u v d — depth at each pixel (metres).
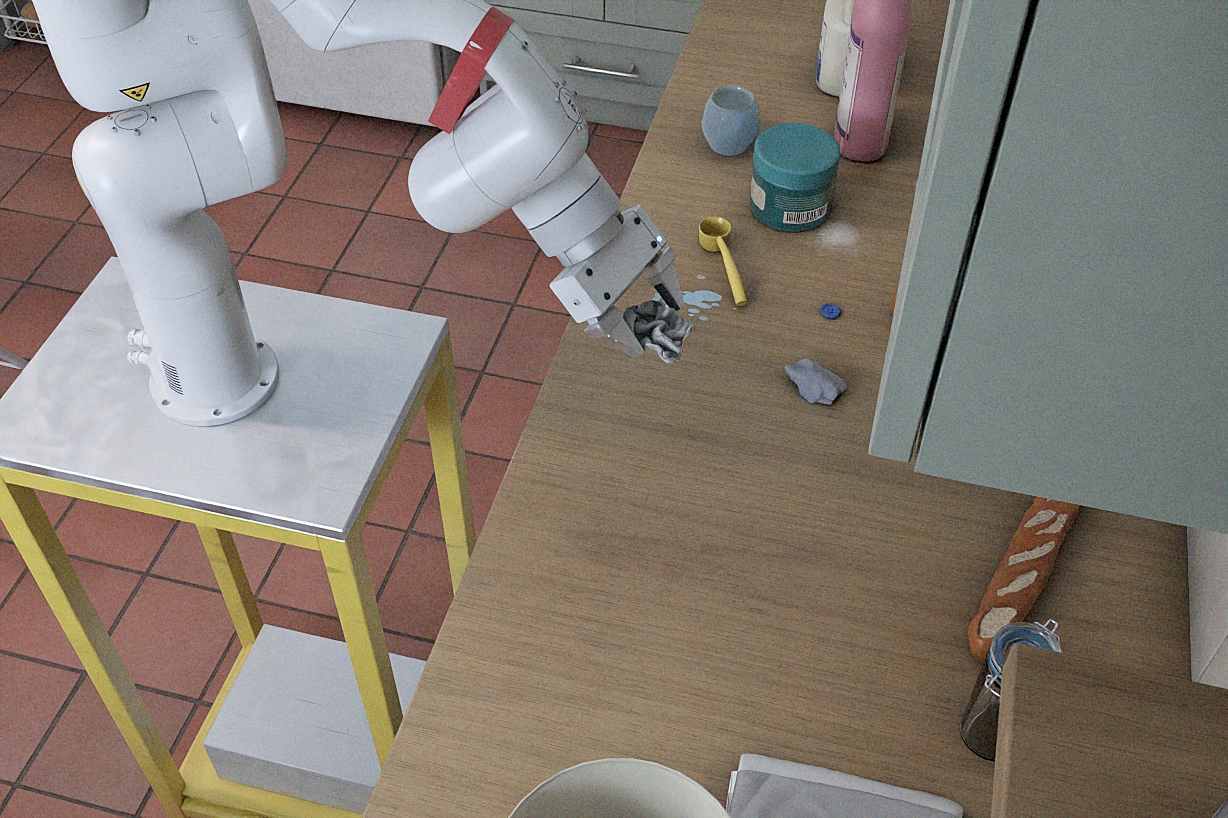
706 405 1.286
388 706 1.439
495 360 2.586
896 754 1.036
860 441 1.254
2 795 1.975
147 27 1.014
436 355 1.376
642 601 1.132
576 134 0.943
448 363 1.418
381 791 1.015
